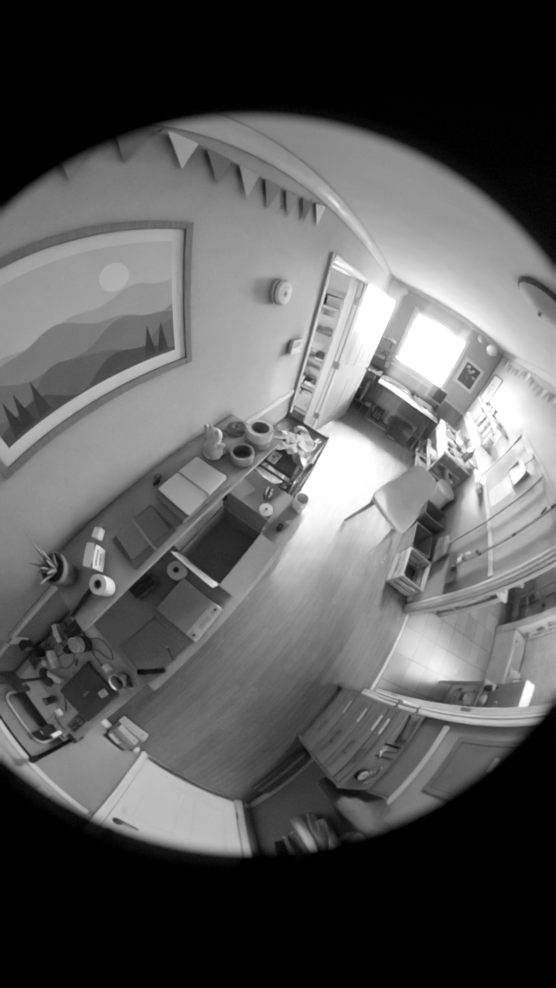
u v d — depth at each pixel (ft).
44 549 1.620
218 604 2.881
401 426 9.383
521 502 2.379
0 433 0.786
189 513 2.259
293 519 3.852
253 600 5.239
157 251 0.877
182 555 2.737
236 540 3.487
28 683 1.151
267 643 4.583
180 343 1.791
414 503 5.515
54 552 1.541
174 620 2.541
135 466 2.382
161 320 1.441
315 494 7.439
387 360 9.067
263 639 4.640
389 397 10.292
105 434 1.763
